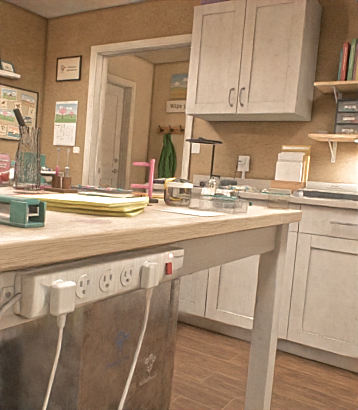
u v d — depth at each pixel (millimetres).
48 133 4231
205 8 2927
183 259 883
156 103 5658
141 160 5665
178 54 5129
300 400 1915
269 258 1334
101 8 3831
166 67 5565
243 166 3113
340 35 2772
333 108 2803
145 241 691
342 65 2576
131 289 684
